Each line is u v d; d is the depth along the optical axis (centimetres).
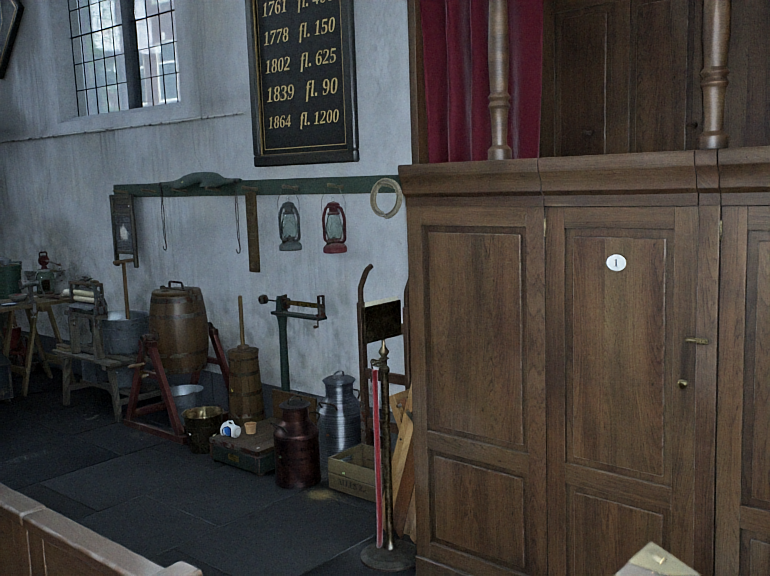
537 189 262.1
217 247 547.8
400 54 421.6
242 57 505.7
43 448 507.5
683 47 320.4
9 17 697.1
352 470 410.1
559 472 273.1
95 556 141.5
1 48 714.4
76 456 490.0
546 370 271.5
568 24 351.6
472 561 303.1
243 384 504.9
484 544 299.0
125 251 609.8
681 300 237.7
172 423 508.7
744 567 237.0
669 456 247.9
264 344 527.1
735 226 225.0
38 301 633.3
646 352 247.5
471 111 287.3
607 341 255.7
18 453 499.8
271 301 516.9
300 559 346.5
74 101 682.2
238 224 517.5
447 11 288.1
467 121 297.2
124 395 628.8
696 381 237.0
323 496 413.9
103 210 640.6
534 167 259.5
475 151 288.6
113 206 614.7
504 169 267.2
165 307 517.6
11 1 684.6
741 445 231.7
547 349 270.1
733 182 221.4
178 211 572.8
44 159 694.3
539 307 269.7
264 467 444.7
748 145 308.9
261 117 497.5
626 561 261.2
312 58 461.7
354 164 453.3
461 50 292.2
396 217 437.5
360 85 442.9
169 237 584.4
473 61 283.7
